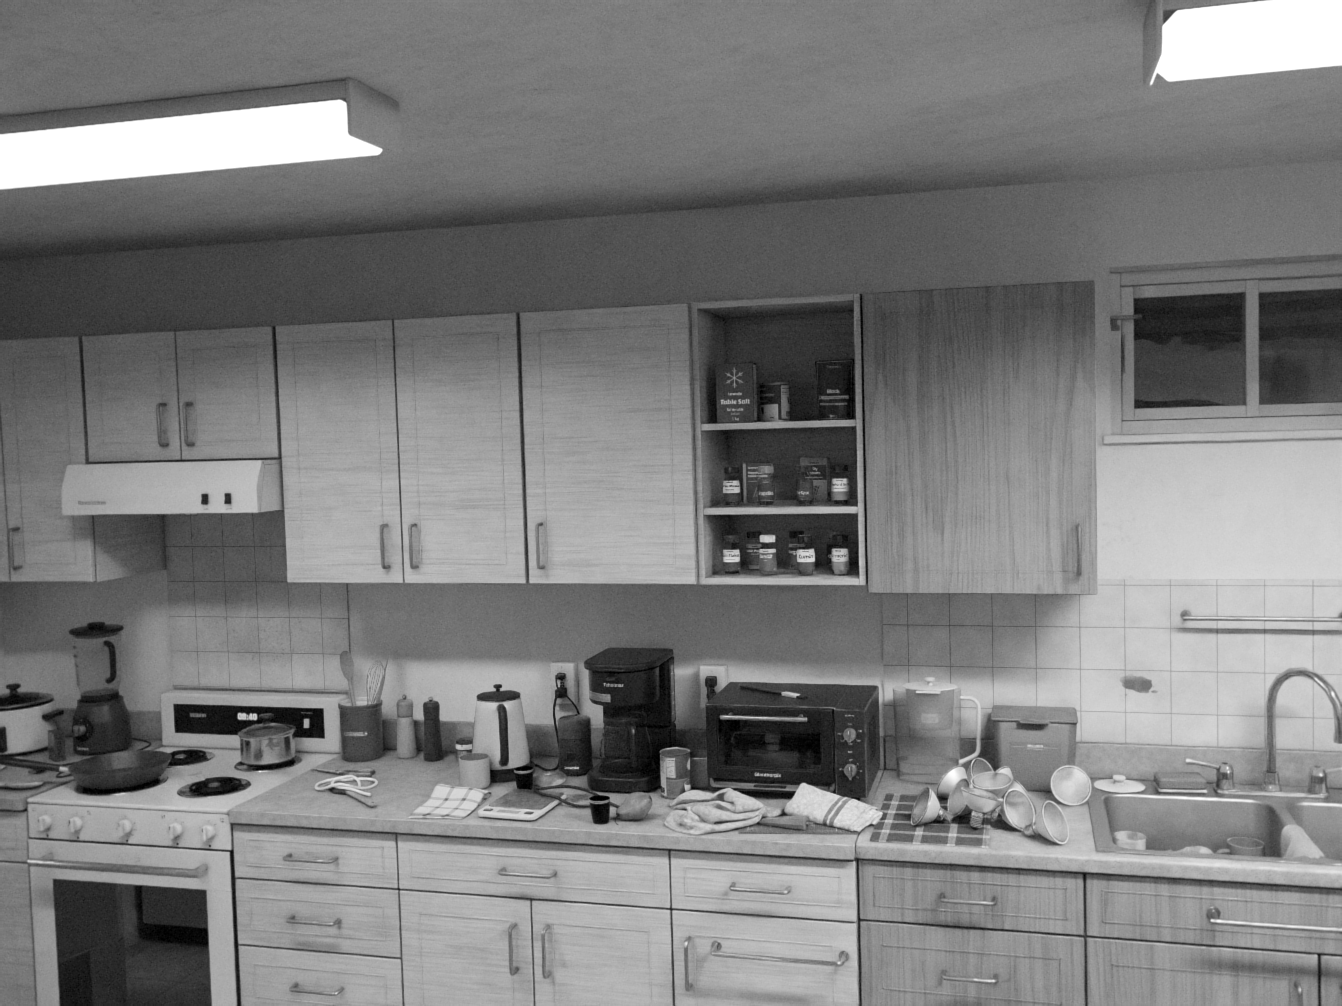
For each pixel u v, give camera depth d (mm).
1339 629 3116
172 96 2188
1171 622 3215
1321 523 3119
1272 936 2625
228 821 3244
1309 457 3116
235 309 3860
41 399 3664
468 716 3744
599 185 3095
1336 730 2904
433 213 3422
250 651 3907
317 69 2050
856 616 3429
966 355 2992
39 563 3700
